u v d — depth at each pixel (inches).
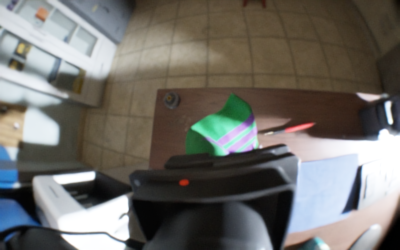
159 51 55.85
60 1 31.93
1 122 21.65
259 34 42.36
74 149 57.40
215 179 2.55
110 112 58.55
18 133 29.03
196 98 14.11
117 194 19.28
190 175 2.75
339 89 28.01
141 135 50.04
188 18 54.97
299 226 7.35
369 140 5.39
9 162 21.88
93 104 55.91
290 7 39.25
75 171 46.12
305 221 7.25
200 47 49.40
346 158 6.99
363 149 6.10
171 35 55.74
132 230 15.15
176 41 53.96
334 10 30.08
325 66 31.25
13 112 27.21
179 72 50.07
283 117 10.77
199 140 8.56
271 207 2.30
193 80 47.45
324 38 32.14
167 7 61.98
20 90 30.38
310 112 9.78
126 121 53.96
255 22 43.77
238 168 2.50
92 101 55.30
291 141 10.05
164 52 54.75
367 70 21.87
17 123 28.89
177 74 50.18
